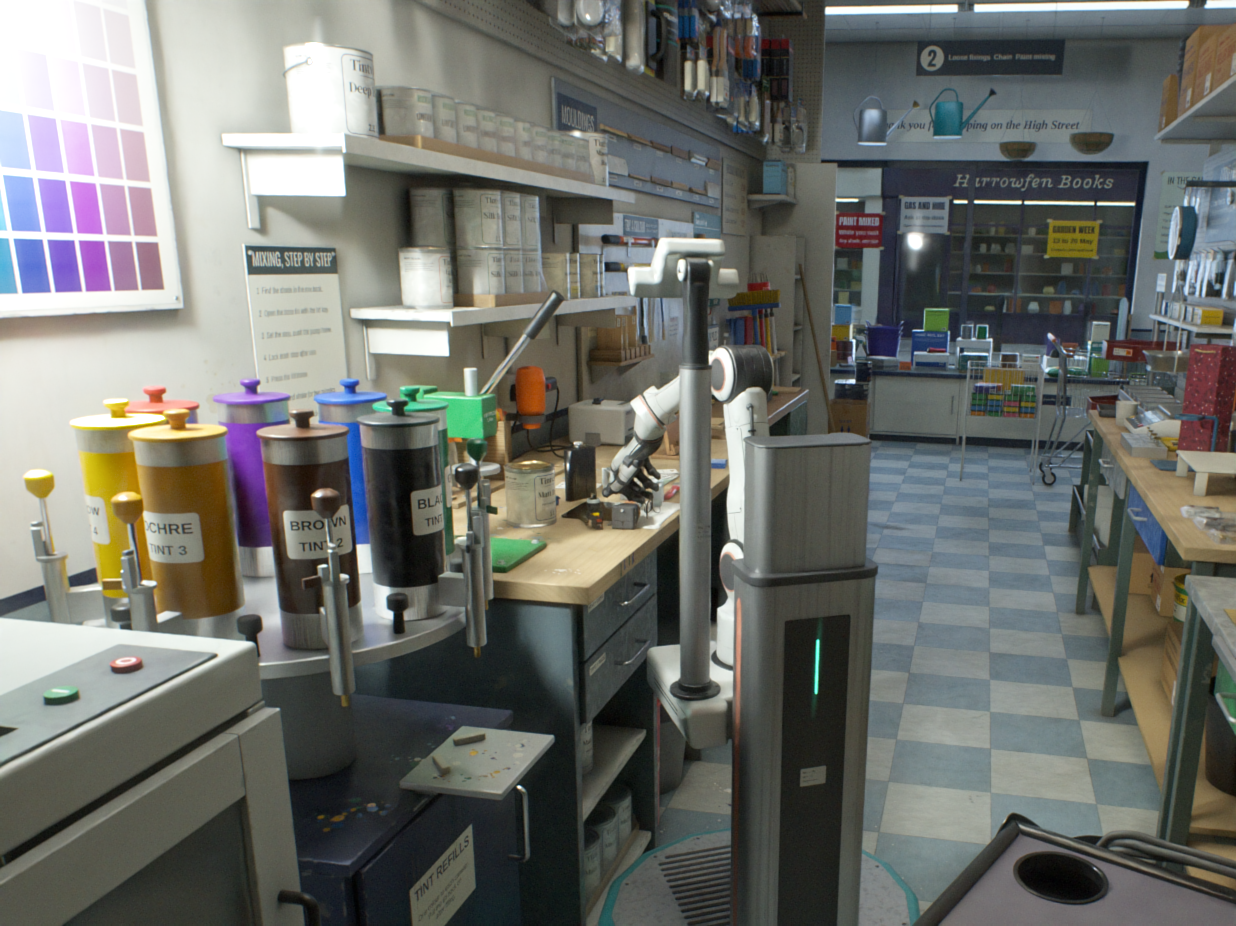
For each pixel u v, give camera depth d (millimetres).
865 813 2992
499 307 2535
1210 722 2691
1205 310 4694
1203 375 3339
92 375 1683
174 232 1815
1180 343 6420
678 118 4608
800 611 1701
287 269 2127
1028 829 838
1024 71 6601
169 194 1798
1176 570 3999
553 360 3500
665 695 1937
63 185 1591
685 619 1804
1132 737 3518
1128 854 808
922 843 2844
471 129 2378
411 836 1565
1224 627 1975
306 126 1964
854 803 1839
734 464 1932
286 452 1349
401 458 1480
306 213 2180
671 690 1843
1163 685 3358
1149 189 8958
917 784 3166
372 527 1519
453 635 2051
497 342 3085
